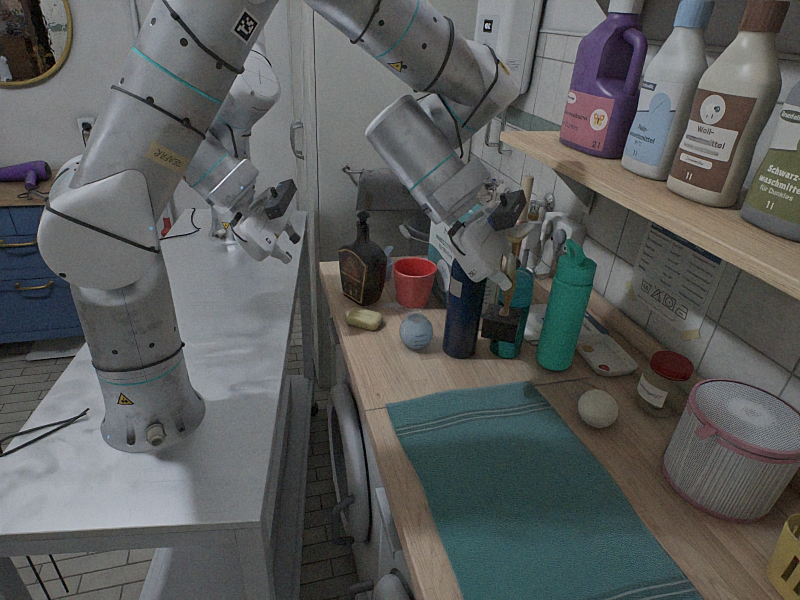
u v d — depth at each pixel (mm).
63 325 2318
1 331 2257
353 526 1231
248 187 959
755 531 738
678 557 695
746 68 677
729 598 649
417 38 693
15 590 740
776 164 654
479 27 1521
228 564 1250
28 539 664
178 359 784
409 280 1179
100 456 772
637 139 880
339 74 1679
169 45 522
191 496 719
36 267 2162
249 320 1122
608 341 1139
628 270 1159
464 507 741
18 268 2144
